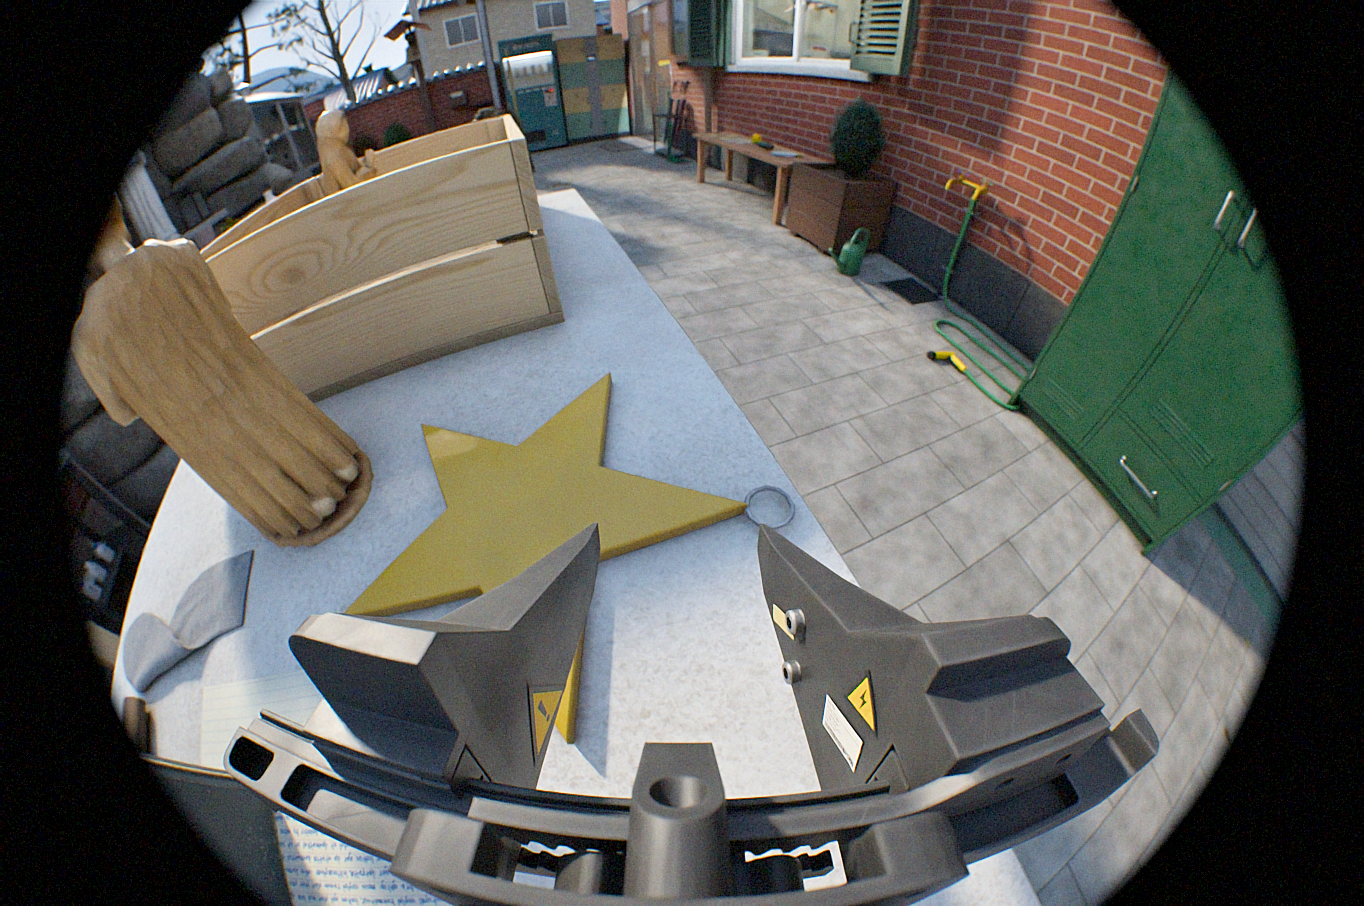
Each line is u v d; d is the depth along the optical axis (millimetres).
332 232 224
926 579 923
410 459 263
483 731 56
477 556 202
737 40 2524
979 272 1637
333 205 211
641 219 2600
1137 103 620
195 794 68
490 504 224
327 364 294
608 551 206
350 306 271
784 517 228
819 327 1653
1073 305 955
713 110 3281
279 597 188
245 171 1450
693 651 181
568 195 680
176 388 126
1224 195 377
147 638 144
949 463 1162
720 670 175
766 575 111
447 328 326
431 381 320
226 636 165
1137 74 553
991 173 1354
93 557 670
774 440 1241
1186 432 683
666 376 312
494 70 2771
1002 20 875
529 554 203
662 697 167
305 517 201
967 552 961
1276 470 623
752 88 2630
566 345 344
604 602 198
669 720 161
